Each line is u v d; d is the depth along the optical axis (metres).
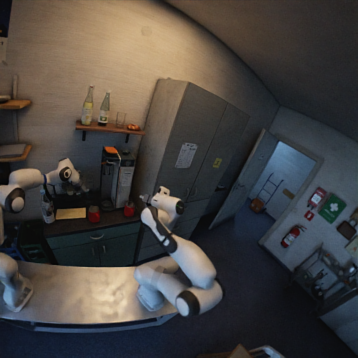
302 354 0.976
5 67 0.372
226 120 1.145
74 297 0.633
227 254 2.374
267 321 1.431
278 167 3.798
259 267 2.298
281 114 2.332
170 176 1.160
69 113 0.817
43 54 0.482
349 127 1.247
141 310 0.744
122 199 1.178
